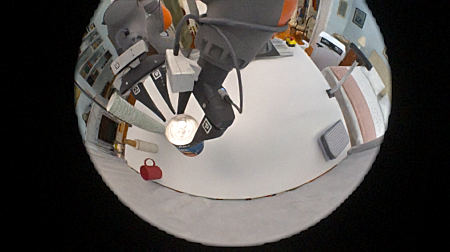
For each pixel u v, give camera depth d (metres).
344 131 0.236
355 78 0.759
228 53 0.113
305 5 1.928
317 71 0.541
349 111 0.606
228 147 0.371
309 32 2.316
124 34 0.104
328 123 0.340
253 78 0.565
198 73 0.138
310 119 0.379
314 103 0.421
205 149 0.373
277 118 0.416
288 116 0.412
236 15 0.089
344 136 0.225
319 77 0.510
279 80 0.536
